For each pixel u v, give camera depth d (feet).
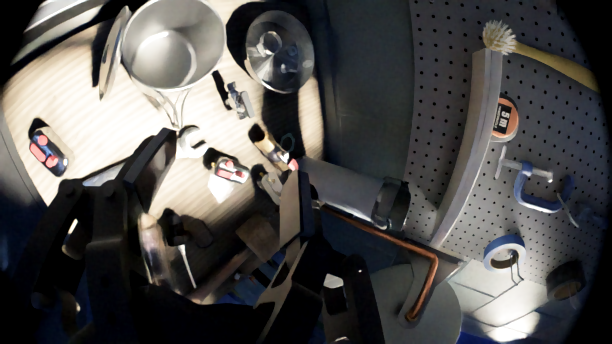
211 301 1.047
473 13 0.312
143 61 0.427
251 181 1.078
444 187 0.938
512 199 0.568
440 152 0.864
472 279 1.038
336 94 1.258
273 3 0.731
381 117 1.120
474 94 0.486
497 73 0.284
